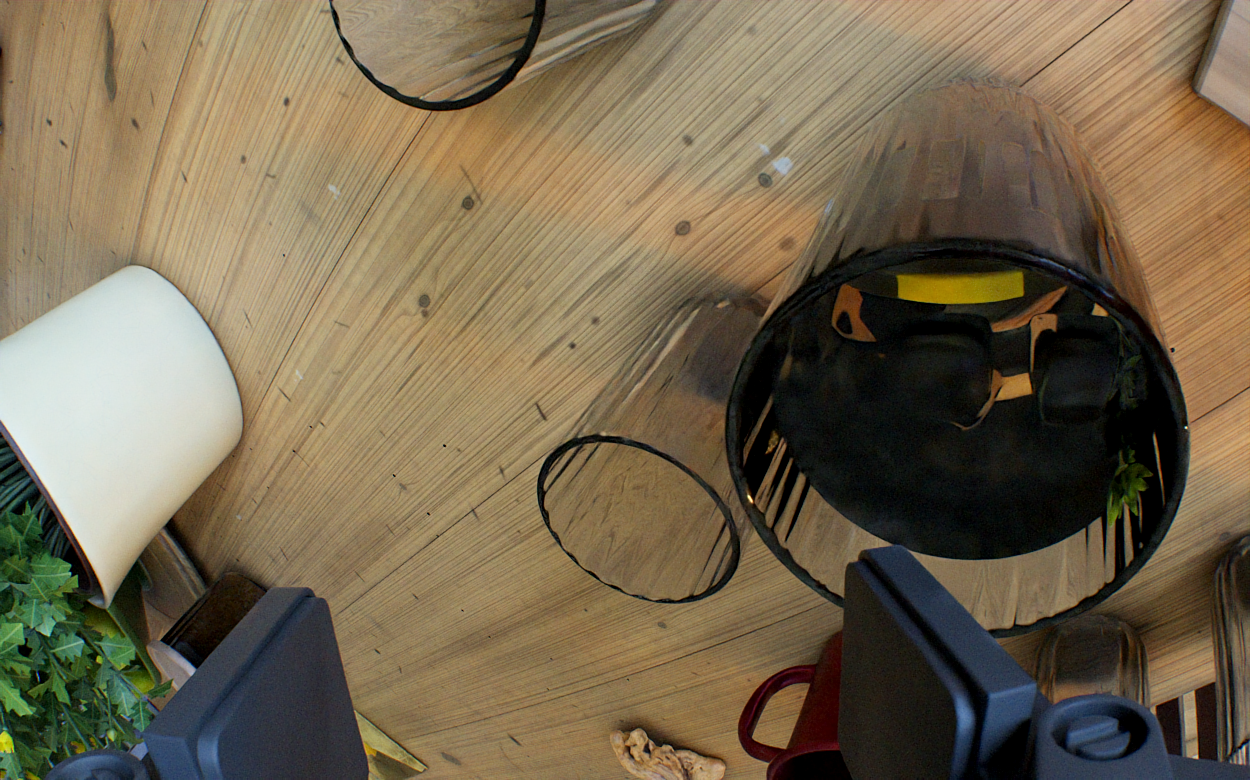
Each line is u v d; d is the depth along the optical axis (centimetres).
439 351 37.9
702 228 28.7
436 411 40.5
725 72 25.1
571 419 36.7
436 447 42.1
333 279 38.4
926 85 22.5
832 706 32.2
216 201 39.2
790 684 38.5
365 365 40.9
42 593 26.7
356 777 9.4
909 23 21.6
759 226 27.8
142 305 42.7
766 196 27.0
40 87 41.5
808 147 25.4
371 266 36.7
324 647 9.2
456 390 38.9
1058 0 19.0
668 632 42.8
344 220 35.8
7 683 23.8
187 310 44.7
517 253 32.8
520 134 29.6
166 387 42.1
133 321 41.6
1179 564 27.1
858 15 22.2
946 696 6.3
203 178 38.6
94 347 38.9
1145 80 19.0
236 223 39.4
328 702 9.0
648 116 27.1
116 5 34.3
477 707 58.9
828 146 25.1
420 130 31.3
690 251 29.5
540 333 34.7
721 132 26.4
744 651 41.2
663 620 42.4
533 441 38.6
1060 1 19.0
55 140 43.8
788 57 23.9
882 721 8.2
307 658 8.5
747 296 29.5
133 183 41.9
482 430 39.7
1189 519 25.9
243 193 37.9
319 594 59.8
